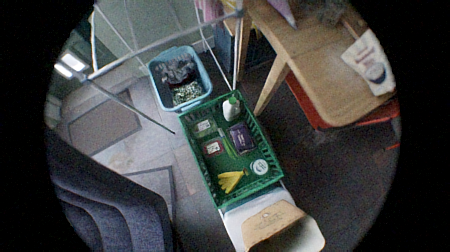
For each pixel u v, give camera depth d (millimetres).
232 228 730
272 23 486
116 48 961
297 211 551
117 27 835
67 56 1455
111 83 1316
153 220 740
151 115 1233
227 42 969
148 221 736
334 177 1065
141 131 1207
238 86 1257
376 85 377
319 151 1113
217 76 1285
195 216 1051
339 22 483
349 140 1119
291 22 468
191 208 1064
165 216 809
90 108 1278
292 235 642
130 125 1218
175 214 1007
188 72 1120
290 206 619
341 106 414
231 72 1231
